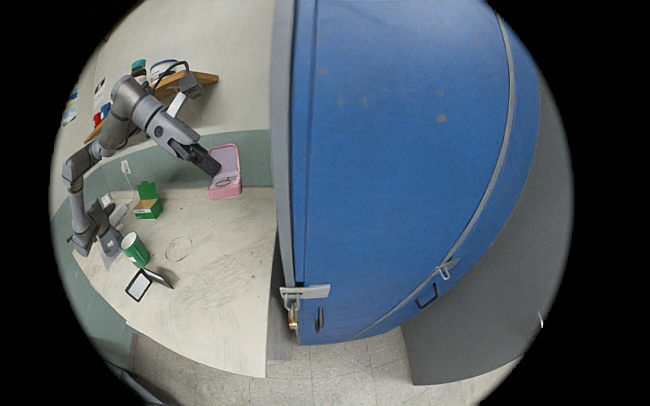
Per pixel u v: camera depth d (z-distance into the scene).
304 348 0.781
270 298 0.328
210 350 0.182
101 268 0.181
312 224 0.147
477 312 0.311
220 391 0.378
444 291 0.401
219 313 0.259
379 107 0.093
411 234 0.169
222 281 0.329
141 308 0.184
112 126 0.109
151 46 0.194
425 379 0.359
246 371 0.165
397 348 0.719
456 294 0.482
